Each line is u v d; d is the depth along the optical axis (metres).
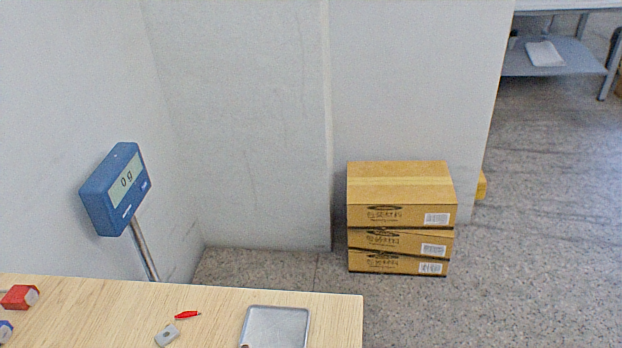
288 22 1.396
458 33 1.561
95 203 1.075
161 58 1.528
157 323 0.712
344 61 1.679
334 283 1.864
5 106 0.914
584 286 1.763
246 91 1.562
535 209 2.127
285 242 1.991
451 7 1.512
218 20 1.421
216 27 1.436
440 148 1.851
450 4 1.507
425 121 1.785
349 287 1.842
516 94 3.018
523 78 3.195
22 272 0.971
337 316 0.700
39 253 1.019
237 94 1.574
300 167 1.730
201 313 0.717
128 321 0.719
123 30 1.340
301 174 1.750
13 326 0.727
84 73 1.163
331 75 1.720
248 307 0.710
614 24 3.869
